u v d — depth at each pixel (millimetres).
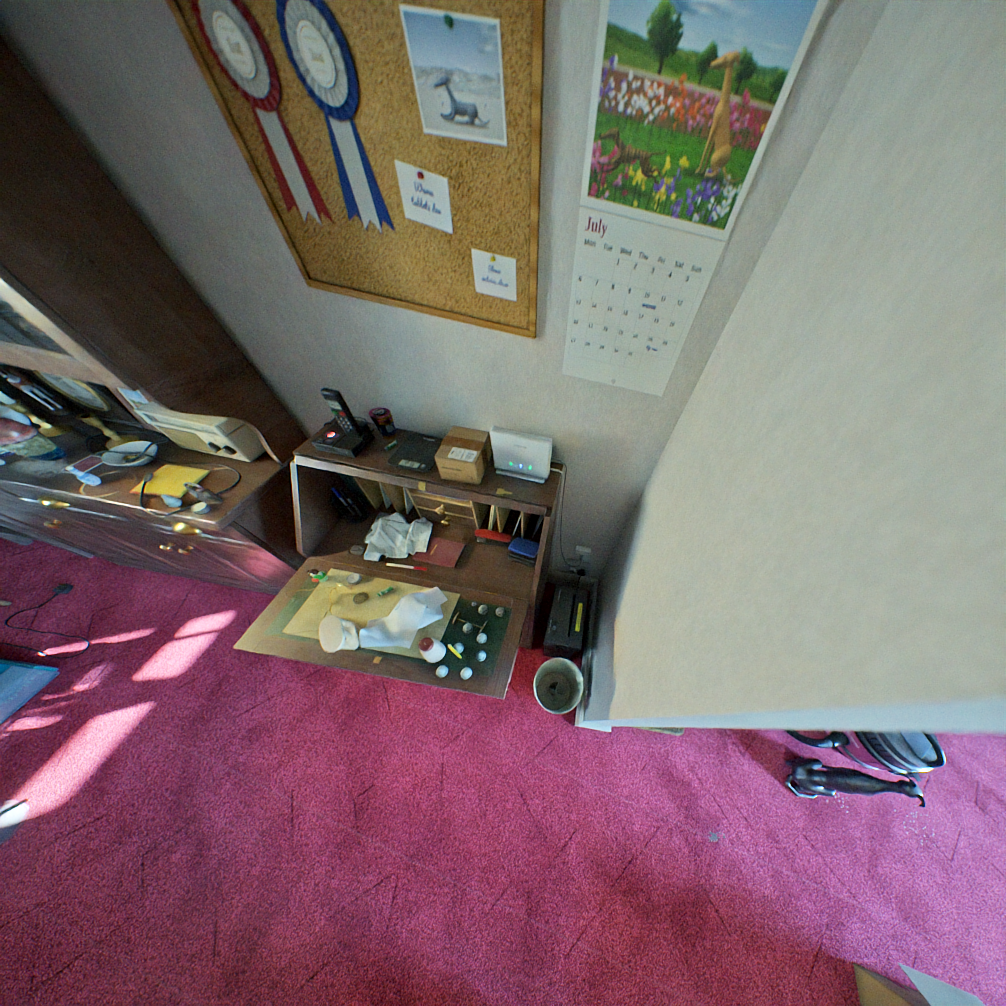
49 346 672
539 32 390
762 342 473
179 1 414
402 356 799
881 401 258
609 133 451
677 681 521
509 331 694
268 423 939
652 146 455
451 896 1040
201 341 743
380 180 527
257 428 910
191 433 906
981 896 1259
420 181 520
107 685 1237
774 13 360
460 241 579
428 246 592
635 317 643
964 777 1534
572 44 401
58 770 1076
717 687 405
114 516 986
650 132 445
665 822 1246
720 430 556
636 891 1115
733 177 468
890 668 211
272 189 558
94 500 838
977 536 181
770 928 1110
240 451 948
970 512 186
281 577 1260
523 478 913
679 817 1263
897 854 1301
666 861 1176
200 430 899
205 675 1307
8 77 460
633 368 730
